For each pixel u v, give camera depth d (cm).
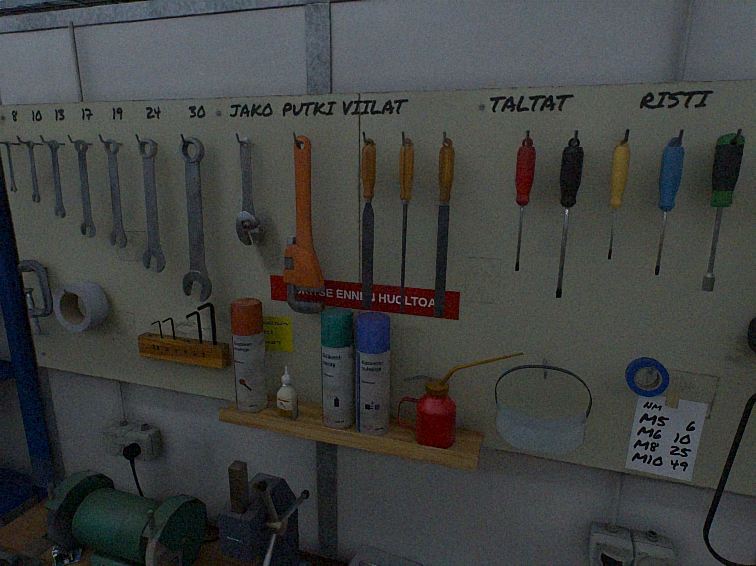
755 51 73.7
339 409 96.1
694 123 74.2
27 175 118.6
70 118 110.6
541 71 83.3
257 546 95.0
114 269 117.0
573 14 79.9
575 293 85.4
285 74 97.5
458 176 86.9
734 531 91.0
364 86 93.2
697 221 77.1
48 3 360.7
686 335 81.4
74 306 119.8
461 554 110.9
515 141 82.7
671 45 76.8
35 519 133.2
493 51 84.8
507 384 93.1
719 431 83.3
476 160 85.3
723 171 70.5
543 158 81.9
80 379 136.6
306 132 93.9
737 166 69.9
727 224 75.9
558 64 82.2
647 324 82.9
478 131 84.1
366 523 117.2
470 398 96.1
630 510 96.2
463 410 97.2
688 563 95.1
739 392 80.9
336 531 120.1
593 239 82.4
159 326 113.8
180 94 105.9
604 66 80.2
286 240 100.7
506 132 82.8
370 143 87.6
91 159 111.5
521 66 84.0
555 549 103.3
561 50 81.6
